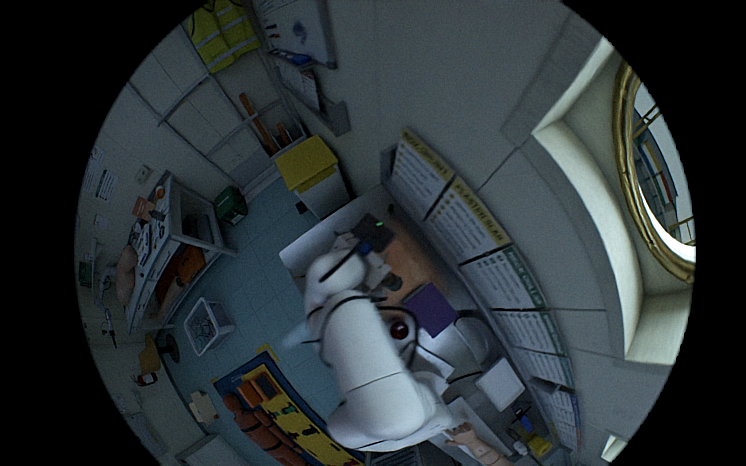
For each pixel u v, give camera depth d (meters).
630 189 0.090
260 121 1.072
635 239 0.114
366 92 0.351
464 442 0.379
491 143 0.208
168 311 1.078
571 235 0.168
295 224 1.476
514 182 0.218
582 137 0.144
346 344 0.182
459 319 0.552
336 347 0.184
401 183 0.475
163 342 1.171
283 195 1.531
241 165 1.292
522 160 0.181
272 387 1.084
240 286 1.373
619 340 0.100
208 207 1.295
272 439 0.932
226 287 1.366
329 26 0.194
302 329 1.314
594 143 0.128
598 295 0.146
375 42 0.190
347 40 0.219
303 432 1.014
